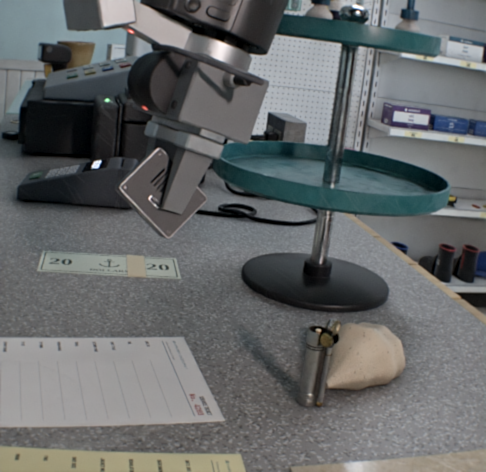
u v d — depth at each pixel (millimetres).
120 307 682
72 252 813
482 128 3365
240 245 918
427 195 683
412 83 3405
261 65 3201
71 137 1304
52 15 2955
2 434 451
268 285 764
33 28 2952
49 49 1614
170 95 499
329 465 463
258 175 679
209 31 506
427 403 566
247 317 697
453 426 533
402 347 669
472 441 513
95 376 546
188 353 606
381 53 3291
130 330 636
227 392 550
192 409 518
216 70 485
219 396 543
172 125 534
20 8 2910
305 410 537
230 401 537
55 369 547
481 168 3647
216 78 487
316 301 737
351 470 459
